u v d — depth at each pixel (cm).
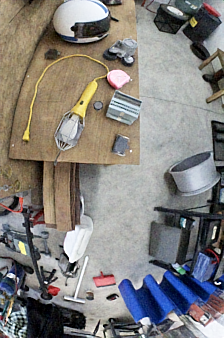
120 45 63.7
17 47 41.3
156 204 156.9
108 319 116.6
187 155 171.9
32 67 58.5
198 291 97.7
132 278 139.8
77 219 93.0
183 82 185.4
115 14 73.4
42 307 82.4
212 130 184.5
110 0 68.7
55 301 111.2
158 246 139.0
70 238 103.9
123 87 66.7
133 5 79.1
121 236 144.9
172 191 162.6
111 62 67.2
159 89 174.7
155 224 147.6
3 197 46.6
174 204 161.4
